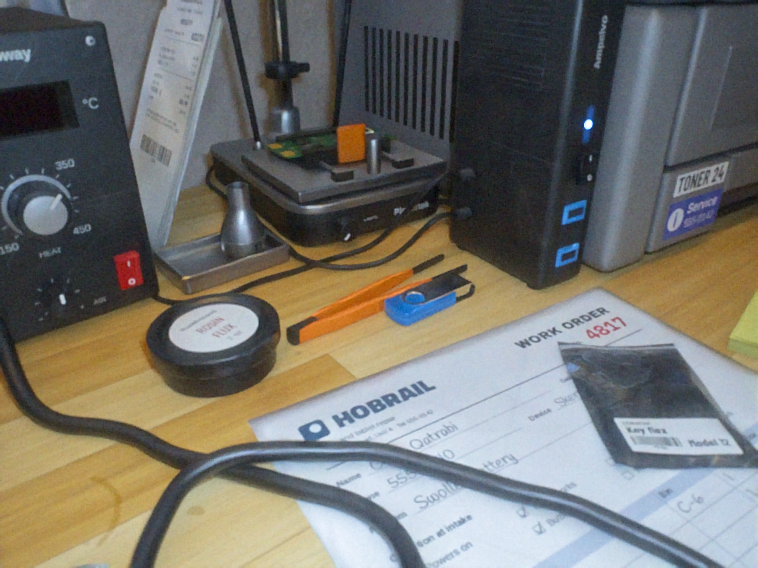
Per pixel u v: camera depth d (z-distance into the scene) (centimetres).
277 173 40.5
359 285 35.5
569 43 28.0
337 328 31.2
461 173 35.6
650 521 20.7
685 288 35.1
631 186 32.8
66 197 27.8
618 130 31.8
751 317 30.9
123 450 23.8
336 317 30.9
